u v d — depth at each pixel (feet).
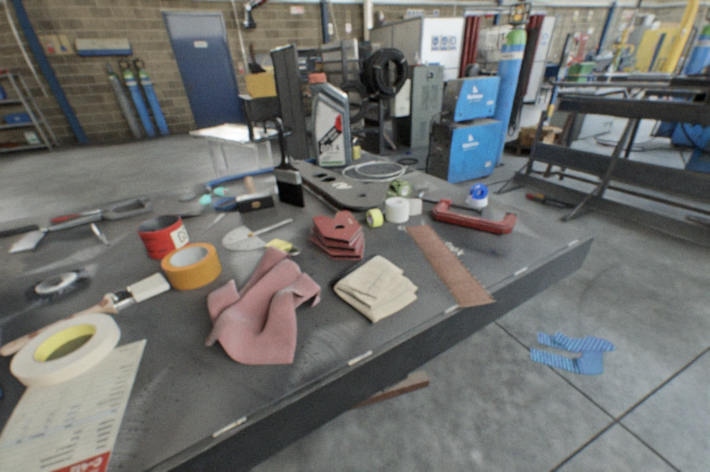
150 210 3.232
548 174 11.354
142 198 3.501
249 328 1.625
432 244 2.415
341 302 1.892
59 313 1.926
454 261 2.201
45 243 2.755
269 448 1.421
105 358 1.597
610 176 9.025
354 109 14.193
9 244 2.763
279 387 1.408
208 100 26.100
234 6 23.699
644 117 8.939
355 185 3.230
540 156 10.804
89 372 1.527
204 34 24.027
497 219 2.735
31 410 1.367
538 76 27.364
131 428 1.278
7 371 1.560
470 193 3.015
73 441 1.243
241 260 2.357
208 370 1.505
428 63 15.536
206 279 2.102
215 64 25.189
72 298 2.050
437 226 2.677
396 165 4.221
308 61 16.840
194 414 1.315
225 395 1.385
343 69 13.155
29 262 2.481
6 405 1.395
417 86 15.735
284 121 12.833
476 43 23.157
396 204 2.726
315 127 3.921
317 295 1.865
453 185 3.503
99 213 3.110
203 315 1.846
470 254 2.277
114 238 2.778
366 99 13.856
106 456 1.187
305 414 1.452
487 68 32.292
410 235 2.564
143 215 3.200
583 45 40.397
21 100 20.043
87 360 1.530
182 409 1.337
